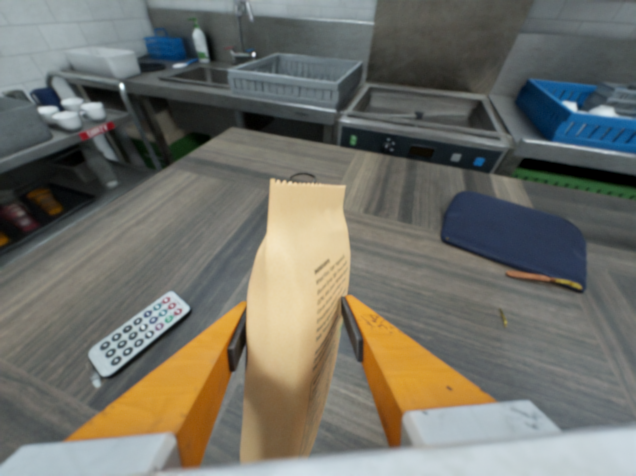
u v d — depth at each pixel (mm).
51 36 1196
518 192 605
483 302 378
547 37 1089
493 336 340
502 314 361
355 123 932
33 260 407
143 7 1546
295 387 81
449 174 657
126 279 387
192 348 71
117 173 1342
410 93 1314
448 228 481
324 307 87
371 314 89
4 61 1079
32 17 1123
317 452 247
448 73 1229
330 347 108
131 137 1560
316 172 641
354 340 81
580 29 1057
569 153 786
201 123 1356
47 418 260
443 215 529
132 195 543
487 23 1071
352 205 544
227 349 74
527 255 433
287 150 726
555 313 369
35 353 305
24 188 1204
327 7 1283
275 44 1457
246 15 1407
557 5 1034
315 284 79
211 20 1483
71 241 440
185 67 1482
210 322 341
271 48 1478
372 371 68
